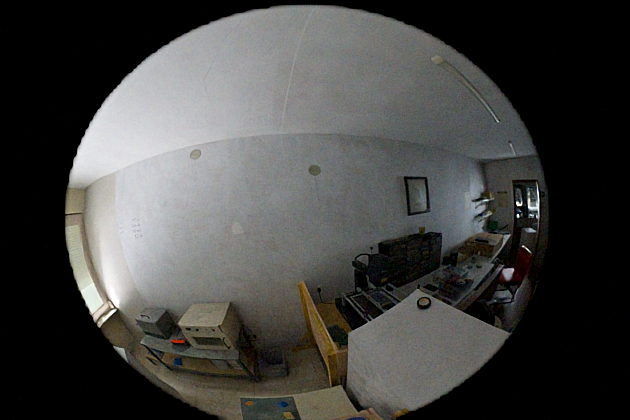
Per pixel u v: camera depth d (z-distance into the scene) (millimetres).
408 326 379
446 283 1088
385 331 405
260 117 945
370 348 360
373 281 1019
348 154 1422
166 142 894
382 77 552
